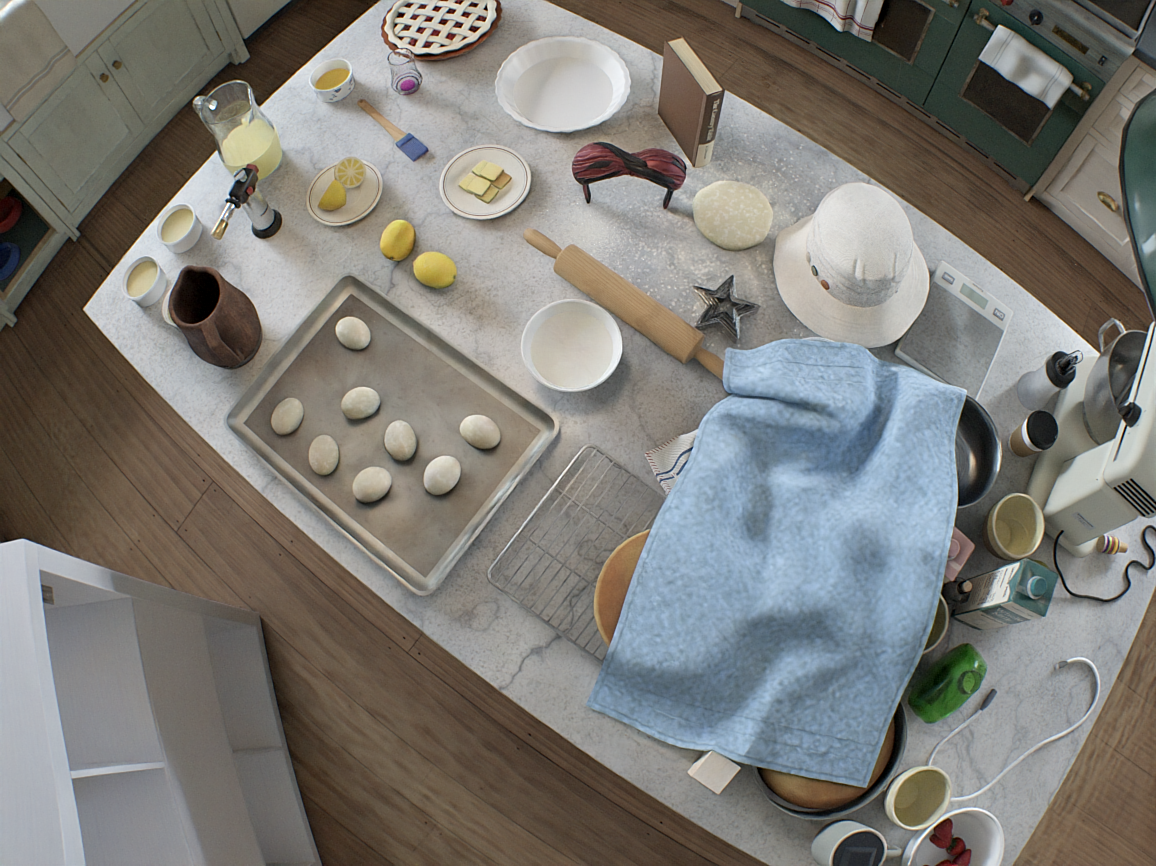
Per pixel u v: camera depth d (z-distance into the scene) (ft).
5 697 3.051
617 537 3.995
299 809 6.093
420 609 3.885
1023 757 3.544
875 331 4.184
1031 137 7.087
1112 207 6.936
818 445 4.021
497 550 3.977
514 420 4.174
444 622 3.867
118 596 4.383
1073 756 3.539
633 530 4.005
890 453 3.844
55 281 7.890
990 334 4.245
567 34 5.002
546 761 6.410
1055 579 3.168
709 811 3.565
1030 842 5.950
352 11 9.006
